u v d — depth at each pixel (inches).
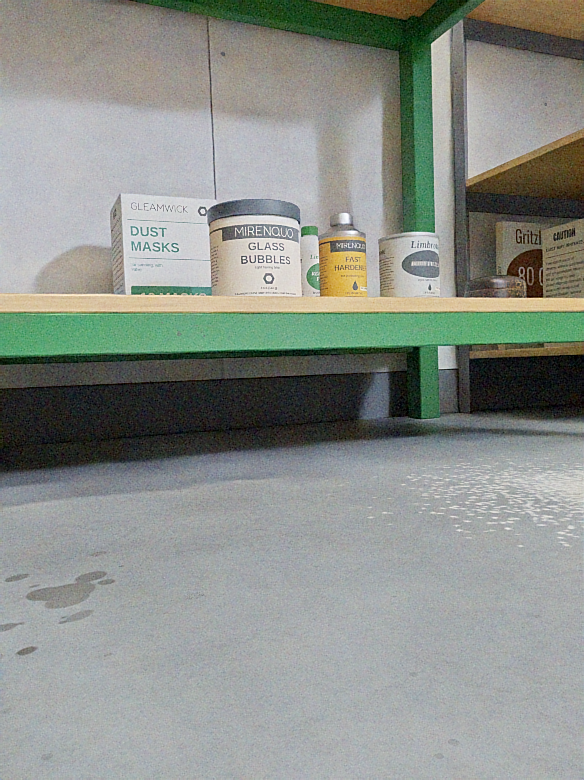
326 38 53.00
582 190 59.65
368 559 16.23
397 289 34.98
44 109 44.75
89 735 8.95
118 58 46.61
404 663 10.66
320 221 53.15
